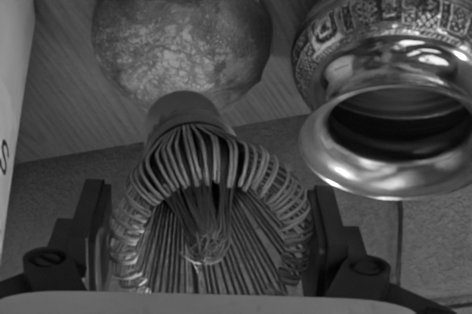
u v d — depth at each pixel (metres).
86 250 0.230
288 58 0.564
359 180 0.493
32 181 0.760
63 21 0.556
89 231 0.234
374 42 0.442
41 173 0.761
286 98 0.598
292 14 0.531
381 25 0.437
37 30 0.565
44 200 0.741
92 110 0.631
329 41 0.452
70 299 0.193
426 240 0.582
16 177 0.770
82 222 0.237
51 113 0.639
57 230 0.249
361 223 0.609
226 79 0.500
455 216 0.583
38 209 0.739
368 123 0.531
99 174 0.732
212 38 0.487
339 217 0.245
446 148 0.482
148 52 0.489
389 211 0.606
